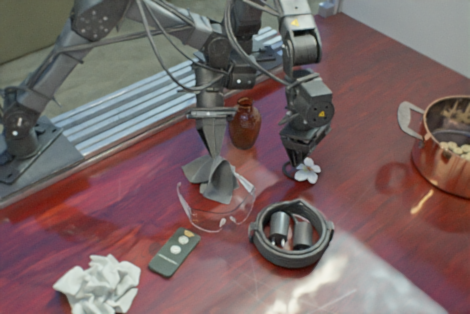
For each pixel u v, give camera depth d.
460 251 1.074
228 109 1.129
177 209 1.128
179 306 0.962
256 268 1.027
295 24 1.011
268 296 0.984
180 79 1.437
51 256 1.031
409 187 1.199
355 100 1.426
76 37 0.981
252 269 1.025
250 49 1.438
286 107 1.107
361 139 1.312
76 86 2.899
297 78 1.029
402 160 1.262
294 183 1.195
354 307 0.973
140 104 1.327
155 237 1.072
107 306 0.925
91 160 1.204
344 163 1.248
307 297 0.985
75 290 0.944
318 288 1.000
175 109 1.306
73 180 1.178
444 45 1.537
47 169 1.135
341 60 1.564
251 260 1.040
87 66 3.038
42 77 1.024
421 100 1.436
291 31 1.003
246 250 1.057
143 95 1.378
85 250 1.044
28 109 1.062
